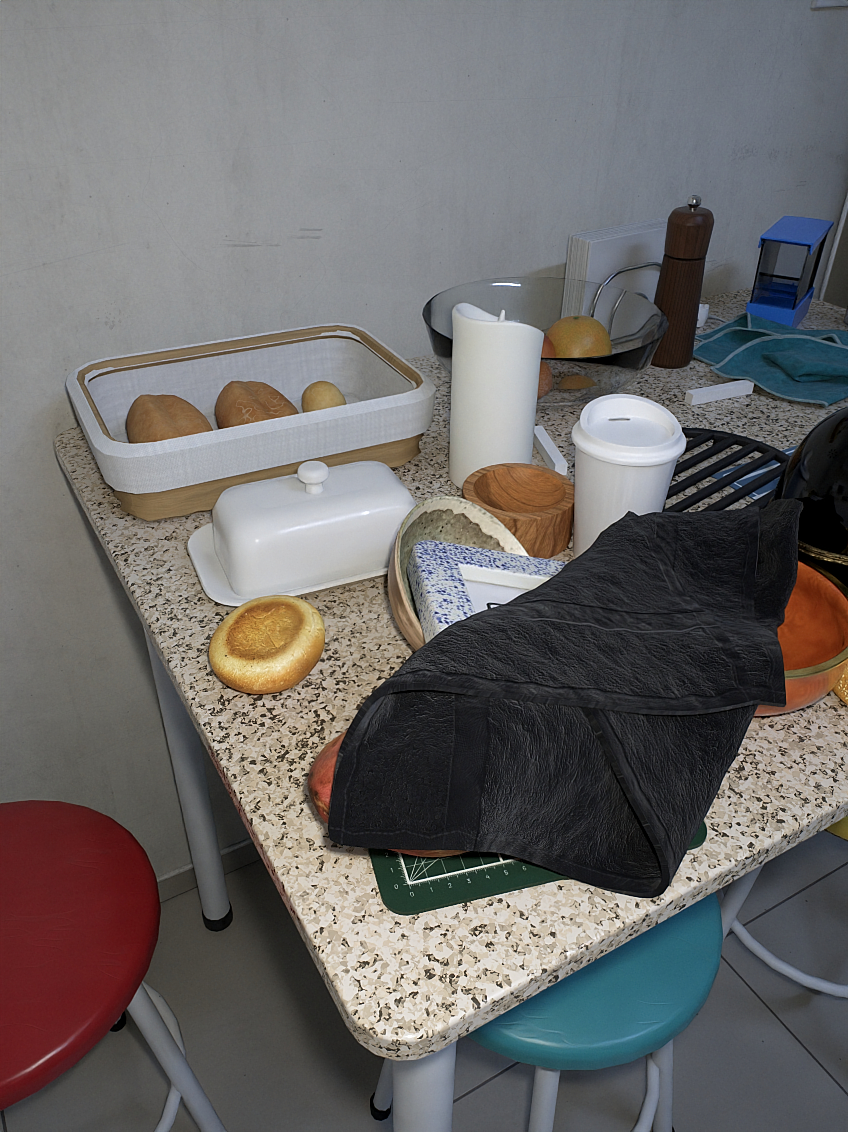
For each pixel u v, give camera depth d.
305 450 0.757
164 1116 0.915
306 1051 1.142
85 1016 0.717
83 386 0.792
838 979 1.228
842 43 1.155
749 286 1.294
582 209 1.083
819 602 0.595
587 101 1.013
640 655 0.490
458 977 0.417
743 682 0.486
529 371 0.729
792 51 1.122
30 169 0.777
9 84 0.741
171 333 0.909
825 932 1.286
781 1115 1.085
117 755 1.147
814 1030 1.170
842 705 0.569
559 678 0.456
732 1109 1.090
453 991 0.411
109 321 0.873
